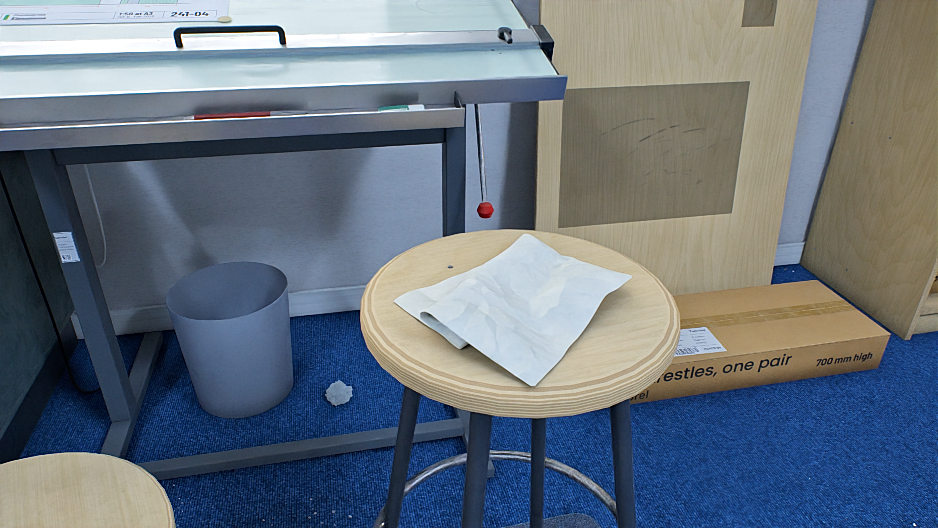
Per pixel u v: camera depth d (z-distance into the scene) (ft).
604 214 5.610
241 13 3.395
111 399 4.450
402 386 5.105
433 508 4.074
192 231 5.409
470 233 2.646
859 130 6.010
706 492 4.214
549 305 2.091
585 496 4.172
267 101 2.818
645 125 5.399
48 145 2.551
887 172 5.751
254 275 5.047
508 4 3.724
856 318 5.411
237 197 5.357
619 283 2.183
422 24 3.449
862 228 6.082
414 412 2.662
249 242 5.562
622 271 2.384
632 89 5.264
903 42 5.473
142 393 4.849
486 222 5.967
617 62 5.157
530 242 2.375
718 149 5.625
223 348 4.417
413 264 2.411
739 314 5.440
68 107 2.658
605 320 2.099
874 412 4.910
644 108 5.344
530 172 5.827
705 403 4.975
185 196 5.261
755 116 5.589
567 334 2.000
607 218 5.630
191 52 2.987
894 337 5.782
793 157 6.366
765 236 6.052
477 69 3.123
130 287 5.519
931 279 5.454
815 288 5.835
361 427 4.698
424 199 5.727
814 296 5.713
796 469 4.398
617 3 4.992
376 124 2.788
